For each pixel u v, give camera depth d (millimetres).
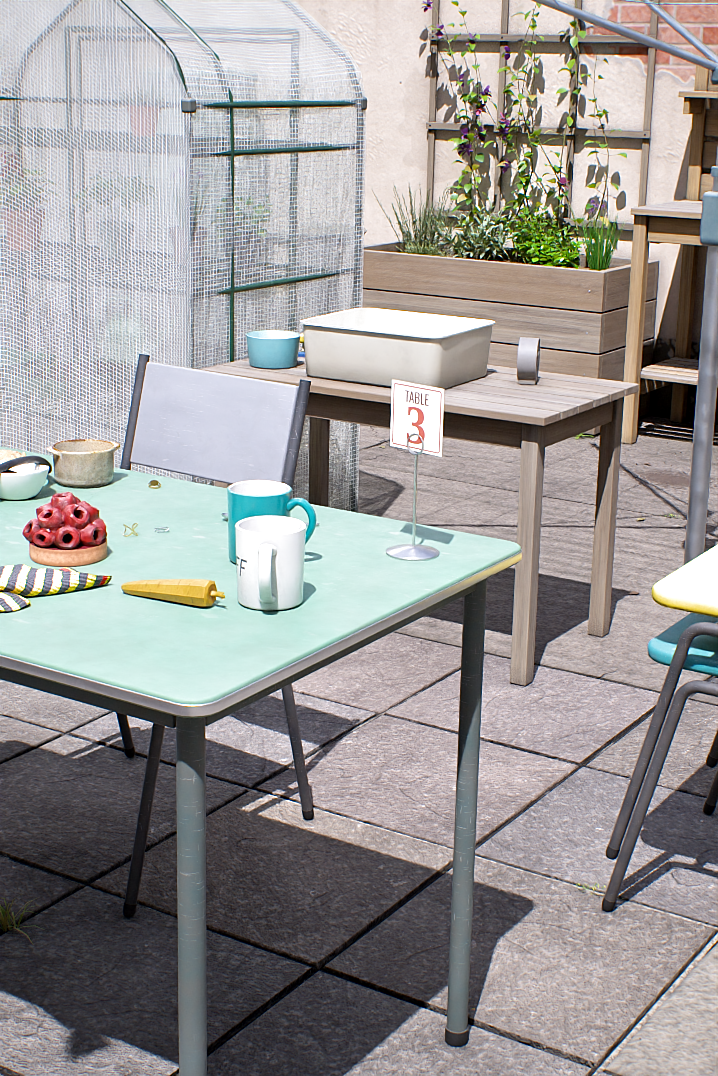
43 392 4294
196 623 1845
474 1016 2428
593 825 3052
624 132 6479
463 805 2252
